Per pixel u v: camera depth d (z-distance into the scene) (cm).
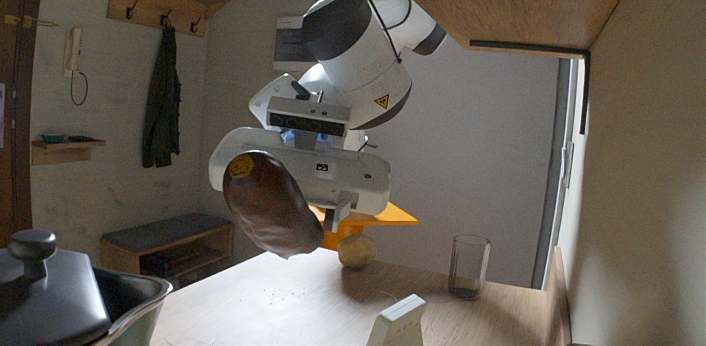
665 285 16.9
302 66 236.7
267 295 68.9
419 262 205.7
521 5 43.7
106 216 213.2
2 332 11.9
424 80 199.9
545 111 175.8
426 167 201.8
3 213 155.6
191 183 275.1
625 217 28.1
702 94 15.0
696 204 14.8
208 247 273.9
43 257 15.7
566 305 50.8
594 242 40.2
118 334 15.6
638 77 28.0
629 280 23.9
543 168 177.4
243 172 34.8
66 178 187.5
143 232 221.2
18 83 155.7
